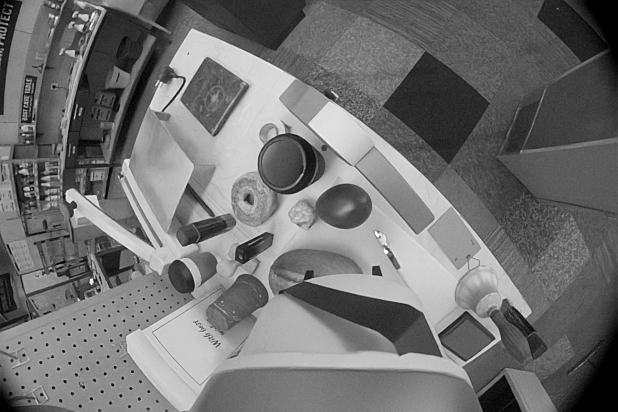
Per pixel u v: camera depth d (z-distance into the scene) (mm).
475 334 213
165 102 434
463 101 841
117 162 2324
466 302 213
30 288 2347
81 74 1093
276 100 319
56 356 135
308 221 289
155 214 385
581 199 328
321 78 1148
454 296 240
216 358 262
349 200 237
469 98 821
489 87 750
